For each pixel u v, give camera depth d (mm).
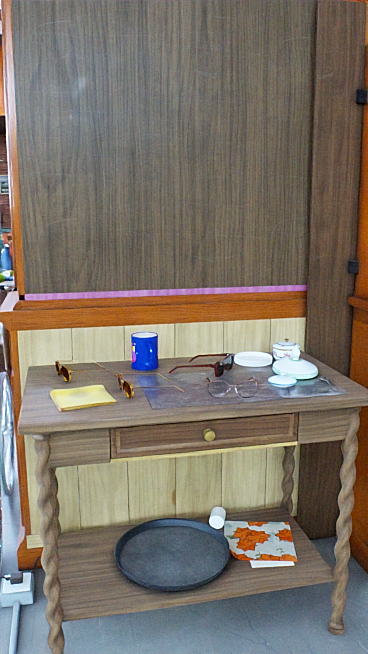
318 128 1776
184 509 1980
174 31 1674
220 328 1878
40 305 1745
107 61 1650
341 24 1727
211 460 1966
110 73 1658
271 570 1605
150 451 1369
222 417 1350
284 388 1492
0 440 2159
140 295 1808
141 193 1746
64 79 1633
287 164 1830
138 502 1936
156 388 1496
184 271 1824
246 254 1859
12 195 1687
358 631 1609
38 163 1663
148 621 1660
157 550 1697
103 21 1625
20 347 1747
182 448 1386
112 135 1694
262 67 1752
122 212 1745
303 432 1452
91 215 1726
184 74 1705
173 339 1850
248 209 1831
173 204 1775
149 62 1676
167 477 1942
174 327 1844
